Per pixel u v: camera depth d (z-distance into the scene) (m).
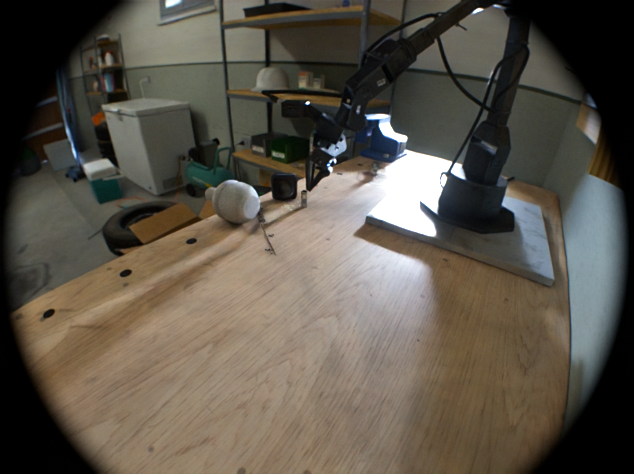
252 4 1.728
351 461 0.220
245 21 1.376
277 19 1.259
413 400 0.267
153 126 2.328
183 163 2.710
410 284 0.413
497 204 0.532
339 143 0.525
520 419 0.245
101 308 0.344
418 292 0.399
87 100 3.703
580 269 0.400
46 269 1.697
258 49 1.877
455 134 1.362
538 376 0.285
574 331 0.331
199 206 2.537
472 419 0.249
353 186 0.726
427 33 0.390
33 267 1.702
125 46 3.045
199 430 0.234
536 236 0.520
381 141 0.933
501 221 0.546
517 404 0.259
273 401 0.262
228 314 0.351
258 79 1.647
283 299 0.377
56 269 1.706
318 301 0.377
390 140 0.911
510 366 0.298
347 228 0.543
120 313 0.340
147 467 0.202
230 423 0.242
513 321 0.355
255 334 0.328
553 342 0.324
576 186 0.601
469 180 0.526
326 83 1.683
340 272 0.430
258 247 0.477
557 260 0.481
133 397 0.252
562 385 0.272
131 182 2.990
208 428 0.236
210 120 2.584
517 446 0.223
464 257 0.477
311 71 1.708
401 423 0.248
